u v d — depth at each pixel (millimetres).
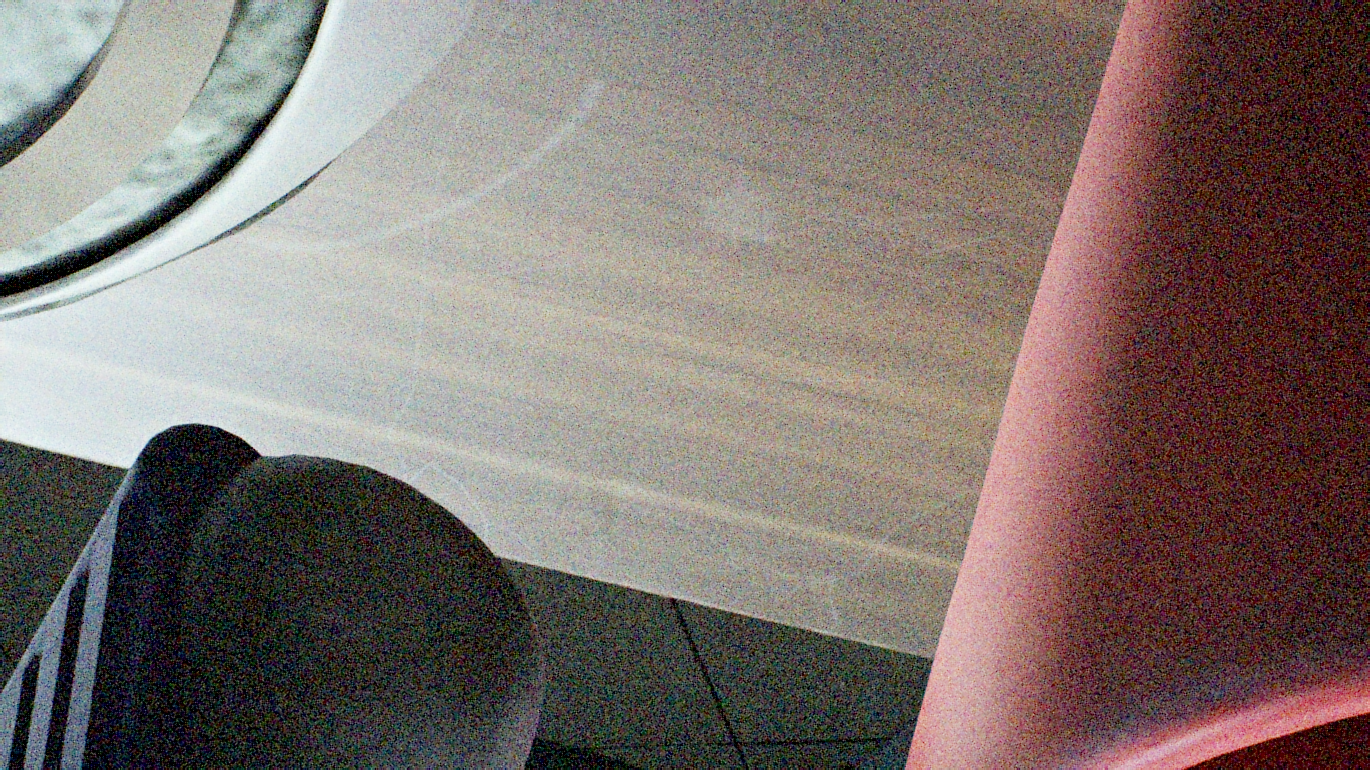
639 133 251
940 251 259
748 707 2262
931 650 311
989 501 185
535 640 82
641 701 2275
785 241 260
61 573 2231
